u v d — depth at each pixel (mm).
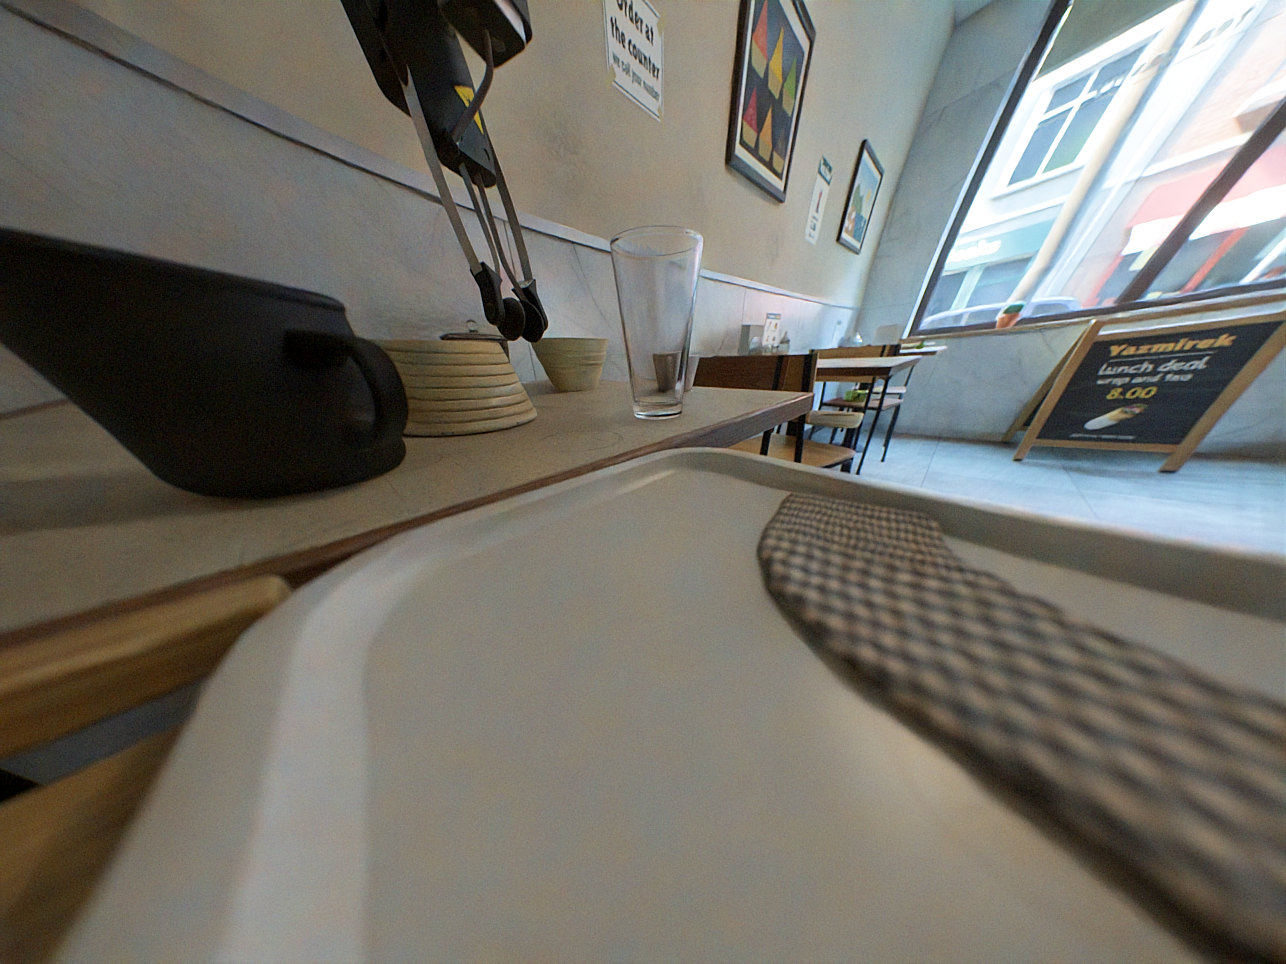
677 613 92
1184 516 1575
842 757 60
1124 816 53
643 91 898
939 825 54
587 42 781
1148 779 57
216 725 60
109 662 79
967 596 89
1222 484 1854
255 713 61
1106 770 57
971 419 2757
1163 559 104
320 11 539
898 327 2024
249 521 145
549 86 744
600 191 876
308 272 563
